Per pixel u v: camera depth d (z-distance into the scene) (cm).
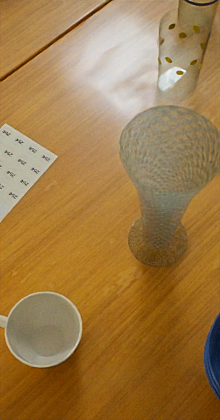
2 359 79.0
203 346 79.7
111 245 85.9
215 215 88.0
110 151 92.7
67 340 78.8
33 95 97.2
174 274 84.0
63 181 90.4
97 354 79.2
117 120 95.1
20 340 78.0
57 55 100.7
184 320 81.2
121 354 79.2
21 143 93.2
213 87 97.9
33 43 101.8
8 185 90.0
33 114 95.6
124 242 86.1
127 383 77.6
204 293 82.8
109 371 78.3
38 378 77.9
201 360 78.9
